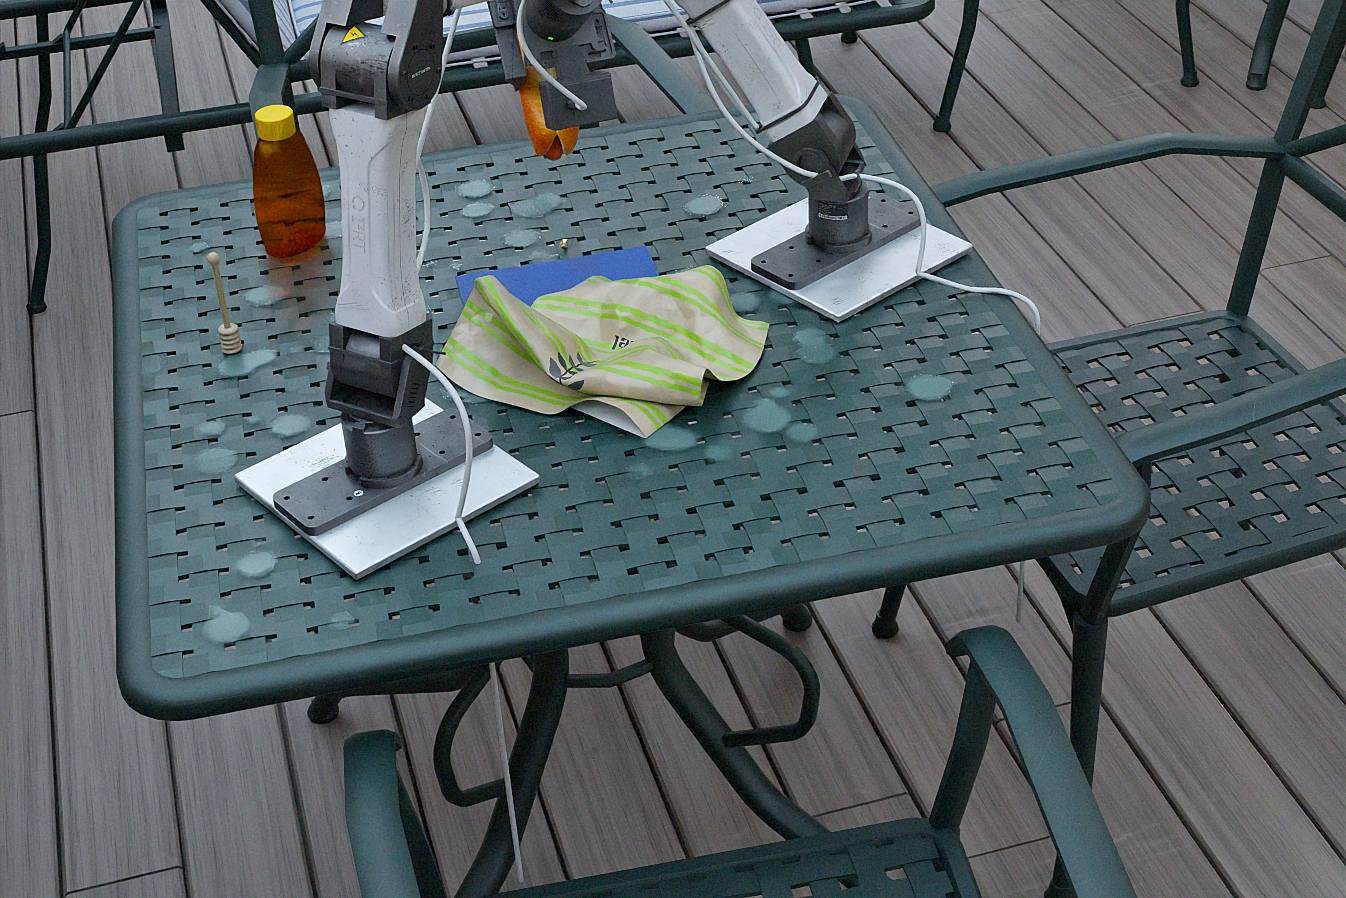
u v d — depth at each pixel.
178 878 2.431
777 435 1.871
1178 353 2.496
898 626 2.747
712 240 2.174
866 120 2.387
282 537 1.779
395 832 1.568
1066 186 3.740
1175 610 2.747
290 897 2.397
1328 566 2.809
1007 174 2.397
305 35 2.773
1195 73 4.041
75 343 3.448
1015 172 2.399
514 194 2.278
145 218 2.273
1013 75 4.134
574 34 1.987
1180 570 2.156
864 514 1.766
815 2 3.634
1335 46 3.865
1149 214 3.638
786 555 1.724
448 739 2.035
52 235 3.766
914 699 2.628
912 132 3.948
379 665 1.637
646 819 2.475
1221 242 3.545
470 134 4.031
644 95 4.139
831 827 2.450
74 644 2.796
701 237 2.179
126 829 2.501
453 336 1.970
